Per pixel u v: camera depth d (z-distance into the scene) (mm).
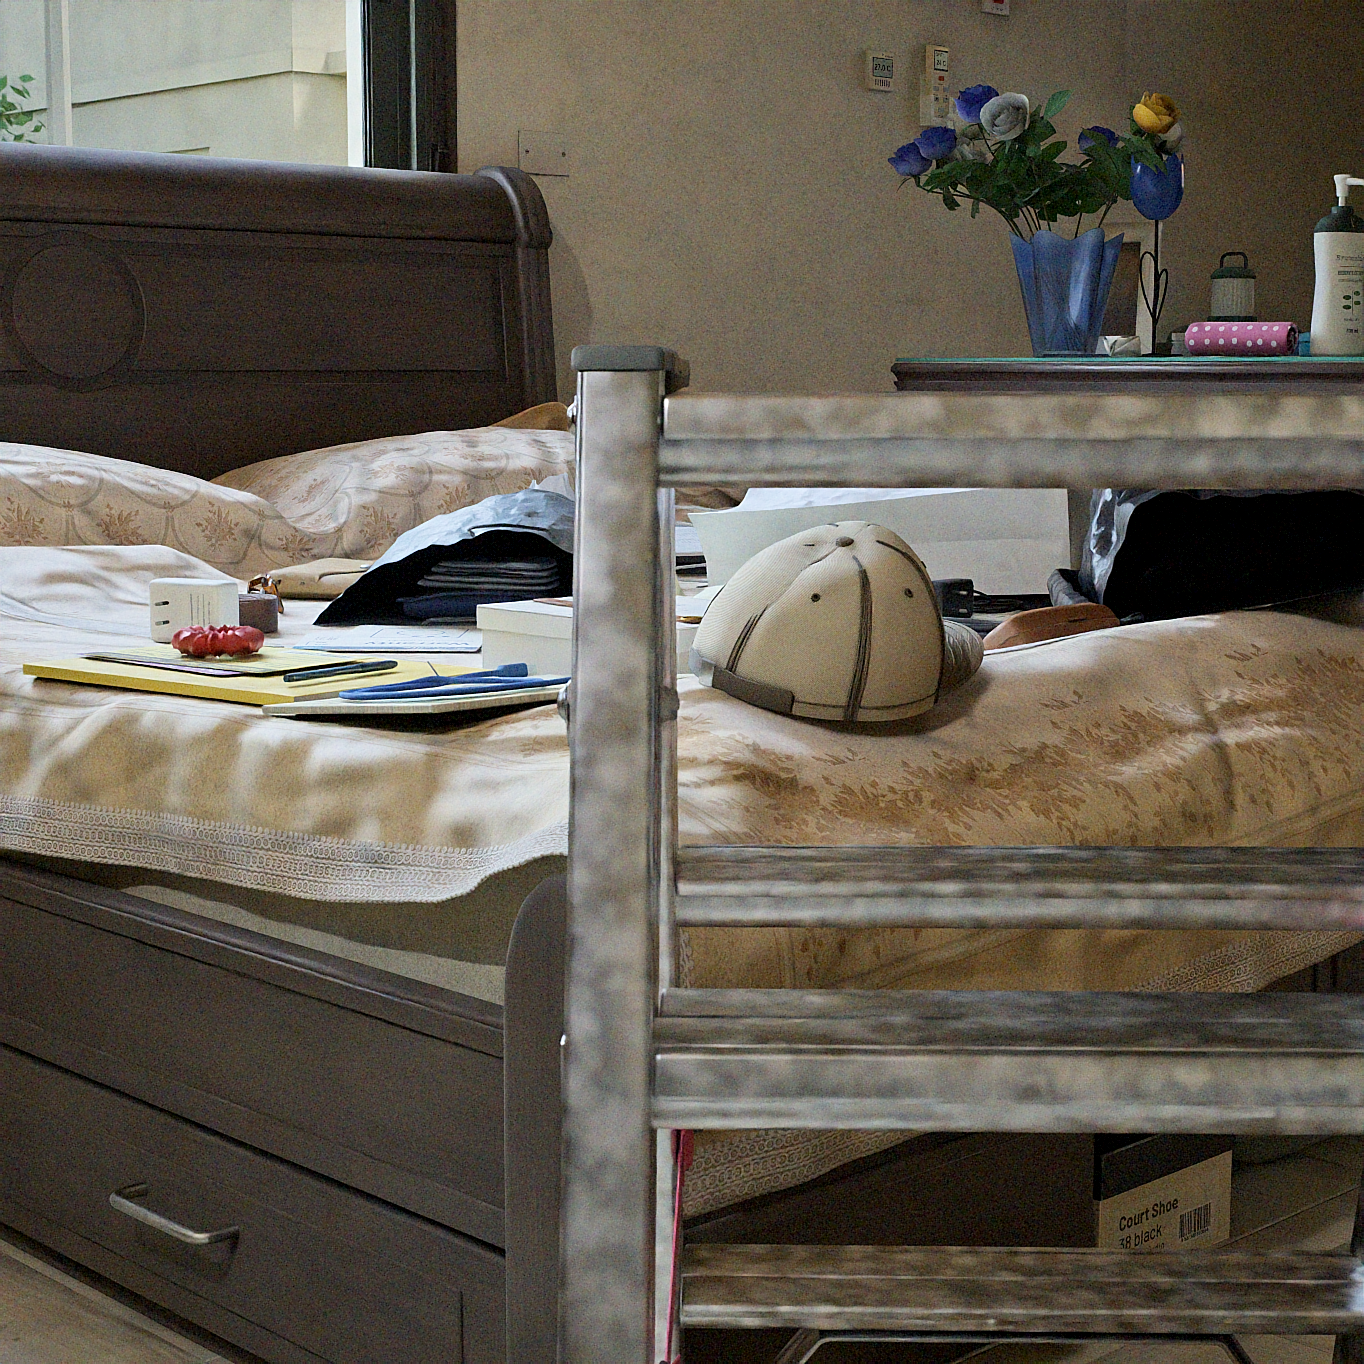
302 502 3338
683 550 3112
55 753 1994
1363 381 3392
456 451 3410
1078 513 2800
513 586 2536
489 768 1648
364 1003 1658
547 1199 1477
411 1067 1631
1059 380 3774
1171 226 5614
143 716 1916
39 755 2016
